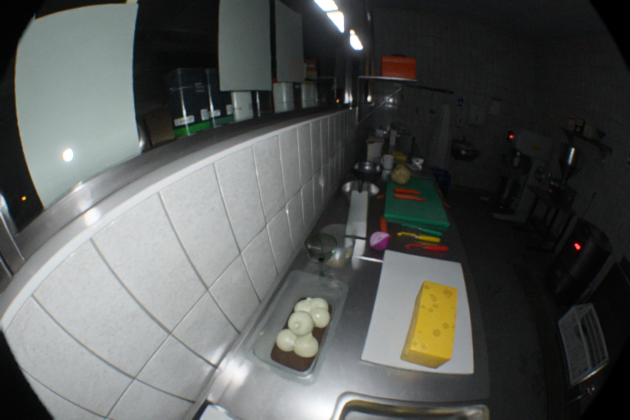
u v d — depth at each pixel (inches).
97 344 3.61
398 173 43.19
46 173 3.56
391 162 55.23
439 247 25.89
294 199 23.32
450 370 11.23
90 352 3.08
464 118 96.53
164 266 8.22
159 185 7.54
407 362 13.05
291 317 15.33
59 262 2.75
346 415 9.95
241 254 15.01
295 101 36.82
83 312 3.44
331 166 36.86
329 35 164.79
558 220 51.49
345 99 57.06
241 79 15.88
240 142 13.32
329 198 36.81
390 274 22.60
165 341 7.74
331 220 34.67
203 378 10.21
